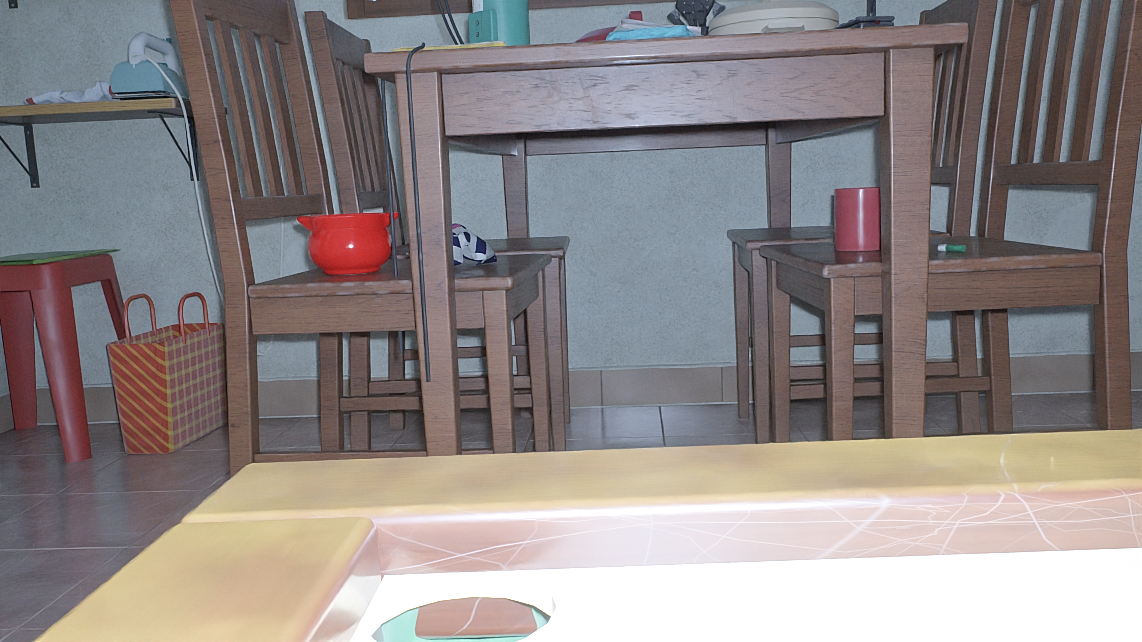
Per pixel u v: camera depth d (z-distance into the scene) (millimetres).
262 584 192
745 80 1272
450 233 1335
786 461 259
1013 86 1706
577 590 222
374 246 1500
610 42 1225
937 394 2498
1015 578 218
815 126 1829
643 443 2173
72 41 2479
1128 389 1395
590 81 1281
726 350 2514
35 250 2563
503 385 1412
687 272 2490
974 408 1933
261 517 235
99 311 2578
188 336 2327
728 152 2442
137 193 2528
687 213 2468
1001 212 1736
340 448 1864
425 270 1313
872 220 1530
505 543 234
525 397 1812
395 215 1537
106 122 2505
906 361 1302
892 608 206
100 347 2592
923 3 2368
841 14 2381
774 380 1773
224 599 186
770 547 233
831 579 222
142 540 1693
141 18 2463
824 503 232
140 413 2244
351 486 254
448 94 1293
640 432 2269
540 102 1288
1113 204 1357
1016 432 1411
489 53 1234
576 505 234
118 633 173
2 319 2480
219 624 175
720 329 2507
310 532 221
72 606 1429
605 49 1226
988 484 234
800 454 265
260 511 237
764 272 1919
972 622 198
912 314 1291
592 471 257
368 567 220
